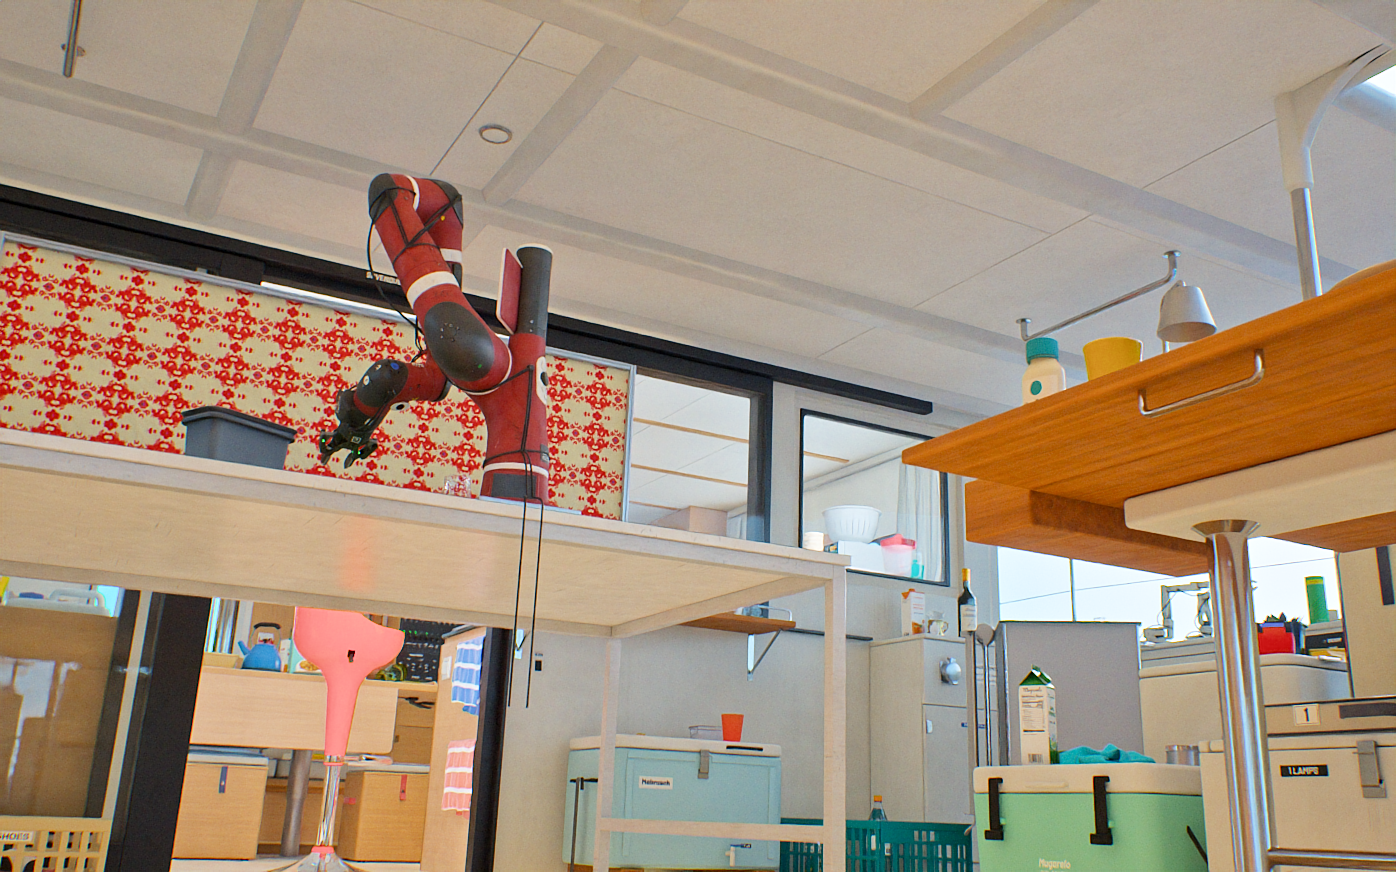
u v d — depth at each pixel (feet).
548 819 13.912
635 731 14.691
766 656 15.832
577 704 14.418
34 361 10.991
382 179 8.802
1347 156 11.508
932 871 13.647
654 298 15.189
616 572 9.988
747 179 12.296
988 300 14.910
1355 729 7.125
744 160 11.945
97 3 9.927
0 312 10.960
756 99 10.929
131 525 8.896
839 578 9.372
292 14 9.856
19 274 11.112
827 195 12.555
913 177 12.149
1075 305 14.966
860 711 16.332
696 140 11.623
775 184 12.374
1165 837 8.143
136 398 11.318
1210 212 12.627
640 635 15.033
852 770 16.045
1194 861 8.226
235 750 20.302
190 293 11.783
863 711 16.355
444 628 28.176
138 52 10.559
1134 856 8.157
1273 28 9.729
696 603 11.238
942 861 13.745
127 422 11.230
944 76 10.499
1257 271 13.902
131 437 11.214
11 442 6.922
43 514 8.646
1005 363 16.903
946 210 12.775
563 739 14.229
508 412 8.707
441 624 28.165
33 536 9.389
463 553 9.460
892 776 15.741
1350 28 9.697
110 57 10.644
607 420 13.561
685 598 11.054
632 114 11.230
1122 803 8.301
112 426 11.162
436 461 12.520
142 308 11.540
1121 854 8.250
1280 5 9.458
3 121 11.714
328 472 11.977
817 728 15.941
